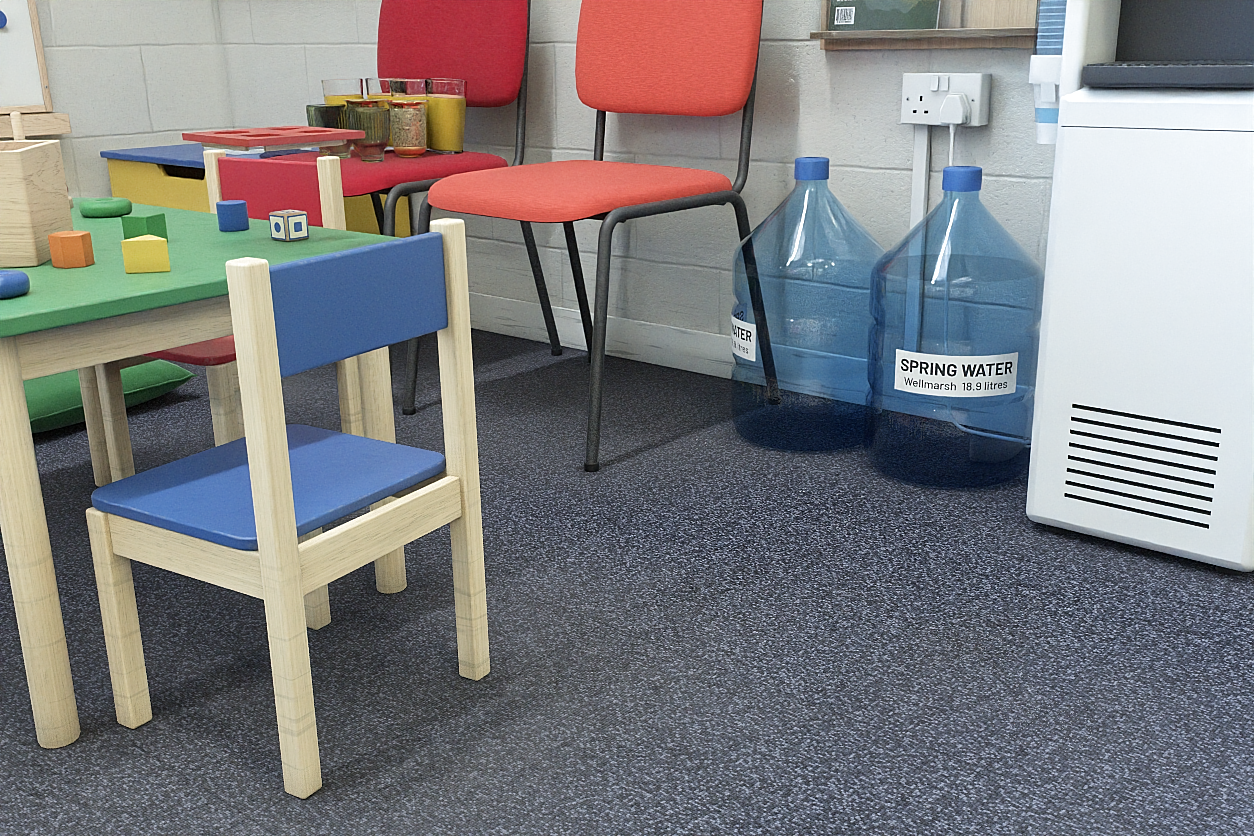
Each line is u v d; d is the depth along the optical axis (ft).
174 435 7.564
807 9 7.557
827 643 4.875
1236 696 4.462
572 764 4.103
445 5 8.975
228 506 4.037
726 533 5.950
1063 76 5.313
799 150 7.822
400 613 5.190
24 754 4.237
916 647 4.834
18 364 3.945
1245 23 5.167
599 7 8.048
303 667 3.848
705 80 7.508
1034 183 6.908
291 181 6.531
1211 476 5.295
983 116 6.932
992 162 7.034
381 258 3.918
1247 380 5.113
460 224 4.176
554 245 9.393
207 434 7.572
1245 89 4.907
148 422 7.828
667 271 8.742
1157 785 3.952
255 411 3.578
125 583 4.242
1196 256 5.125
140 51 10.935
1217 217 5.040
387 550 4.132
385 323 3.975
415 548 5.841
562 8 8.796
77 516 6.315
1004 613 5.102
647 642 4.906
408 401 7.861
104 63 10.715
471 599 4.533
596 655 4.811
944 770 4.040
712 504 6.315
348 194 7.891
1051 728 4.272
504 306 9.860
